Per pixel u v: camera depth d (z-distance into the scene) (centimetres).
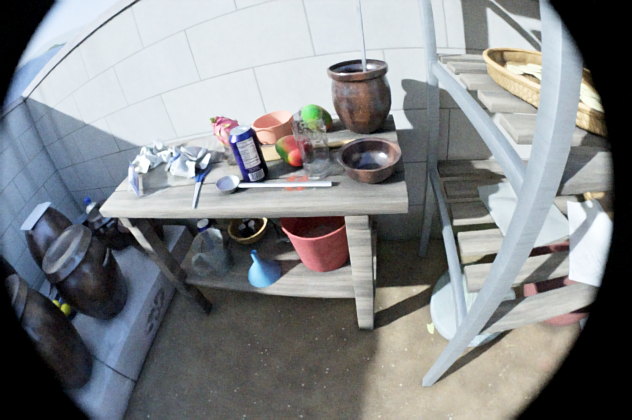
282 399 72.6
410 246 111.8
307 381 76.9
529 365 54.6
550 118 14.8
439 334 78.5
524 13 48.1
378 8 62.1
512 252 23.7
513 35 54.4
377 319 90.1
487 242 53.2
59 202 138.8
